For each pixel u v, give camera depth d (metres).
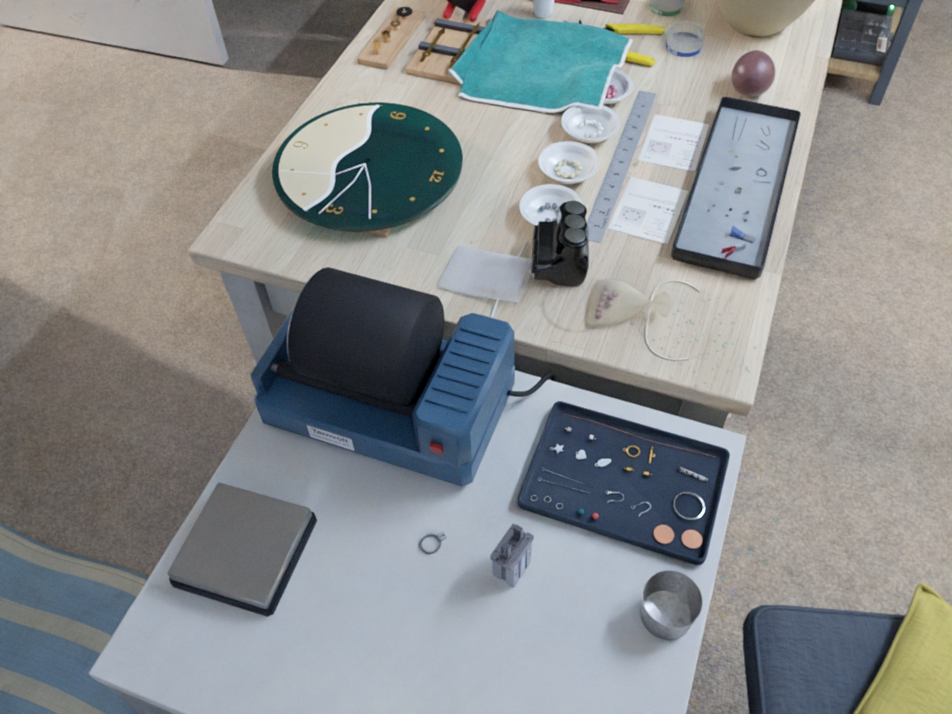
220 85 2.564
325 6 2.808
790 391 1.841
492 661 0.761
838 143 2.324
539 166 1.127
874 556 1.611
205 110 2.492
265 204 1.128
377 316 0.787
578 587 0.800
